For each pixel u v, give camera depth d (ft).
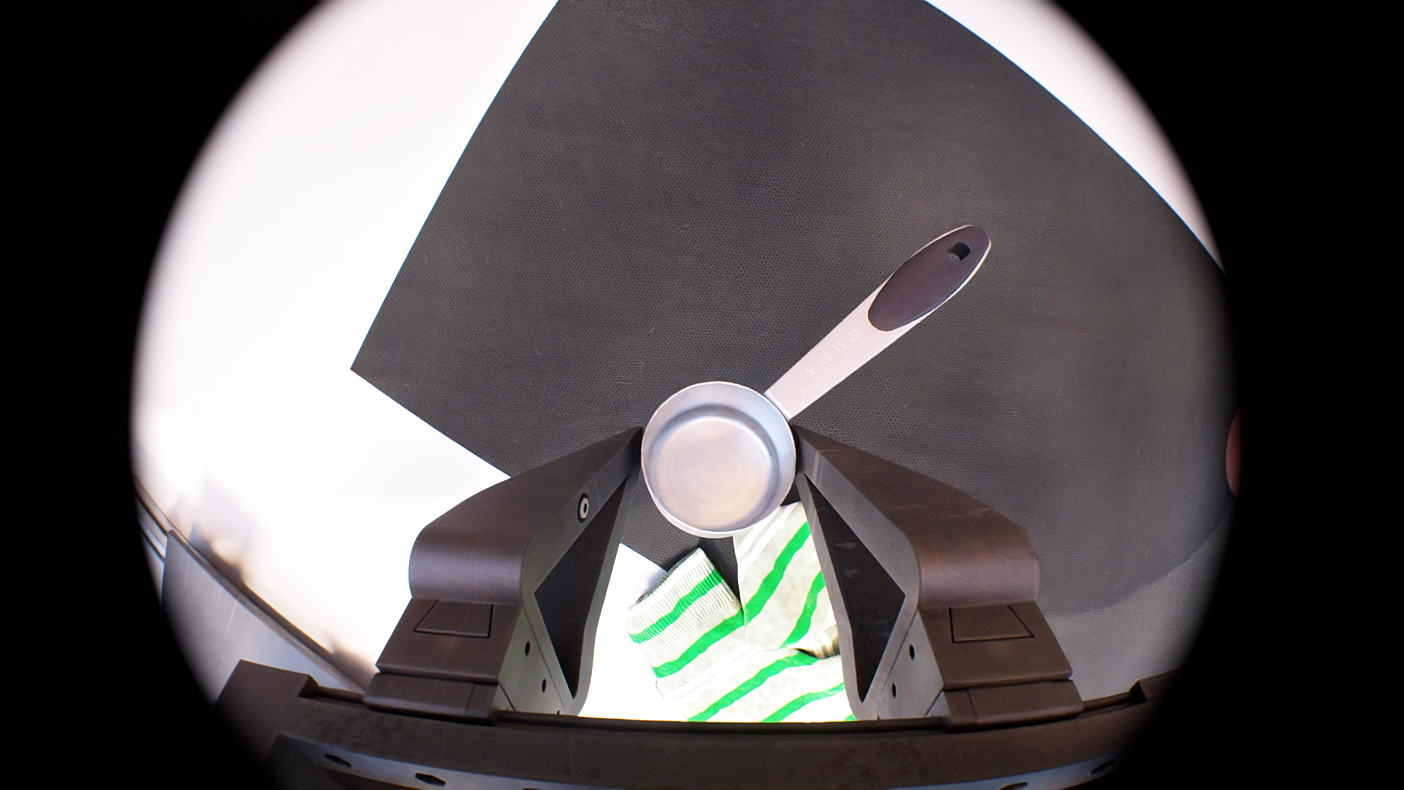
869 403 1.089
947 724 0.188
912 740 0.180
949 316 1.058
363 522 1.193
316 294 1.132
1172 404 1.046
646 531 1.151
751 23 1.006
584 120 1.051
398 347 1.133
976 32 0.980
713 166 1.049
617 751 0.183
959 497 0.275
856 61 1.004
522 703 0.232
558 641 0.333
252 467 1.197
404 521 1.186
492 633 0.225
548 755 0.182
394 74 1.060
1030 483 1.089
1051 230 1.021
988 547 0.226
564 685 0.298
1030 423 1.074
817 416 1.099
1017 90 0.988
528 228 1.085
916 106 1.008
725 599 1.133
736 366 1.096
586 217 1.076
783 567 1.068
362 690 1.240
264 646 1.127
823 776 0.172
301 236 1.118
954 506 0.264
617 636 1.189
